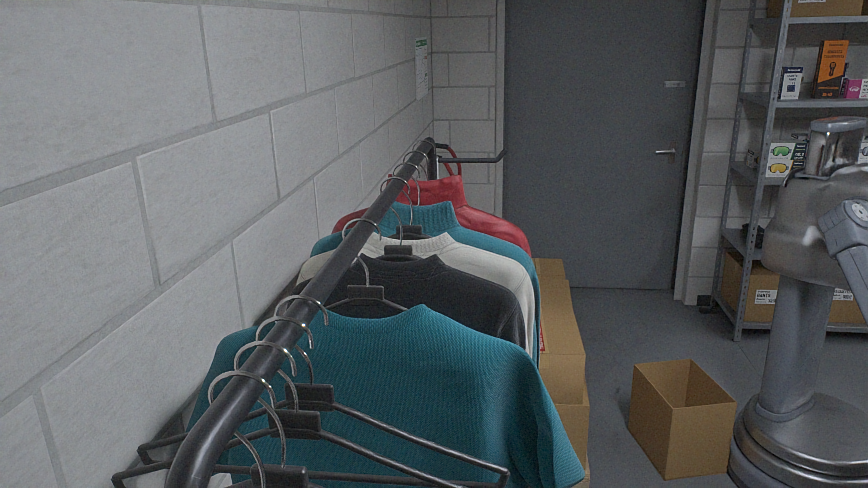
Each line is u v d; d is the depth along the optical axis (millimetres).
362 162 2178
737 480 2562
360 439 893
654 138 4135
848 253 1937
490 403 845
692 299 4214
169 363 969
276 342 509
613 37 3963
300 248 1560
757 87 3730
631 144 4166
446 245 1166
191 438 393
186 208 1011
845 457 2319
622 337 3824
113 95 823
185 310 1015
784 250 2291
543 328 2531
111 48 817
